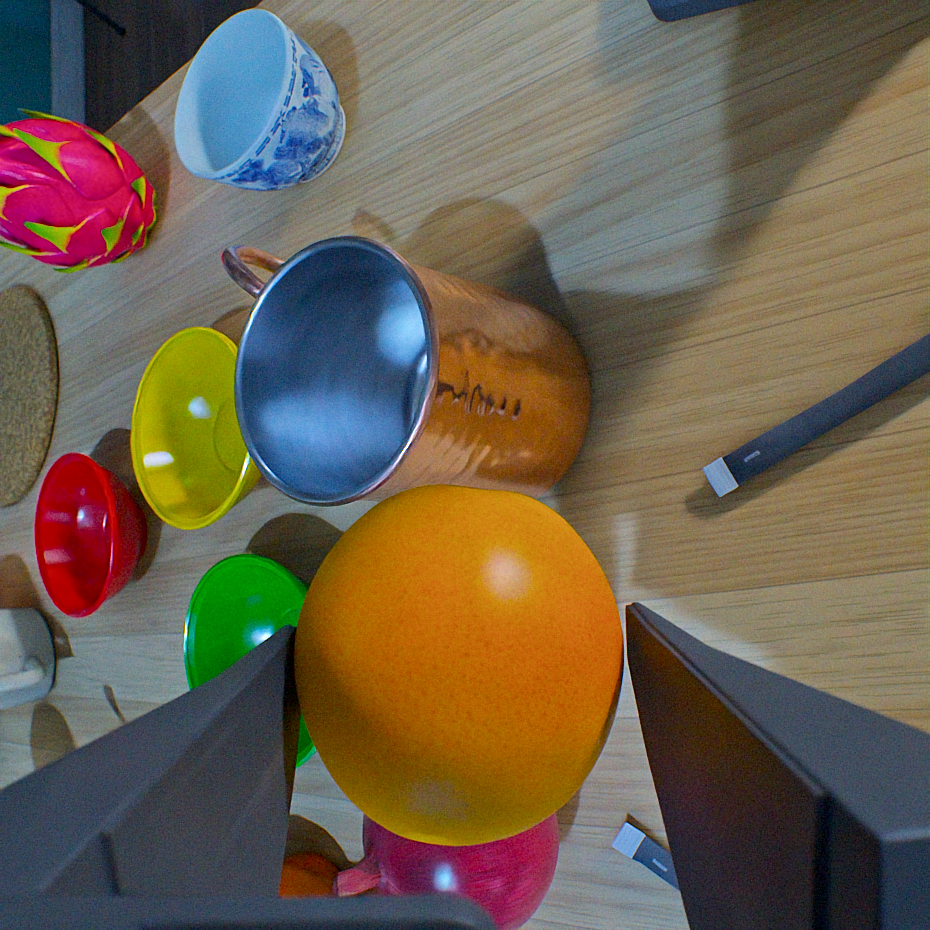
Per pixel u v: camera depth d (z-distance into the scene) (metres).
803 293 0.223
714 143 0.241
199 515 0.344
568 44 0.274
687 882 0.098
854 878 0.057
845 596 0.214
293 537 0.354
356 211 0.337
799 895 0.065
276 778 0.111
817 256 0.221
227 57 0.330
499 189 0.292
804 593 0.221
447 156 0.307
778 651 0.225
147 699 0.426
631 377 0.258
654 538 0.251
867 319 0.212
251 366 0.226
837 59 0.217
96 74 2.178
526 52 0.286
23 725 0.529
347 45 0.346
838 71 0.217
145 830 0.070
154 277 0.434
